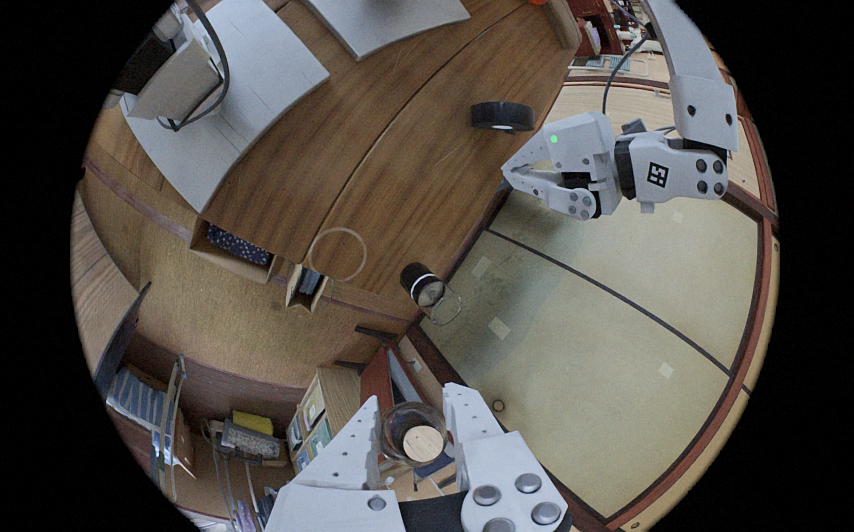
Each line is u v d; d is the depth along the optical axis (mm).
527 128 204
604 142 74
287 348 961
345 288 1023
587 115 73
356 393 1115
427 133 221
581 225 894
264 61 91
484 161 282
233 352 768
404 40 152
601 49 878
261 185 154
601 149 76
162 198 353
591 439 425
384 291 285
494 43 196
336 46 126
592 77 984
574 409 554
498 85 235
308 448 859
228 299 689
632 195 76
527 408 695
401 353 1360
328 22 99
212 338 672
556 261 906
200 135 88
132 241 264
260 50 82
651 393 340
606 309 647
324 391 973
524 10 174
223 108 91
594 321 668
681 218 459
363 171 205
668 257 495
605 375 533
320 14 89
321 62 129
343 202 208
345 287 1021
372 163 206
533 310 898
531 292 943
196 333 604
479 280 1196
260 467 818
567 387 626
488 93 234
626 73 720
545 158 119
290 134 150
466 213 305
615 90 815
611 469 268
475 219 320
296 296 649
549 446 528
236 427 719
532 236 1093
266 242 178
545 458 502
